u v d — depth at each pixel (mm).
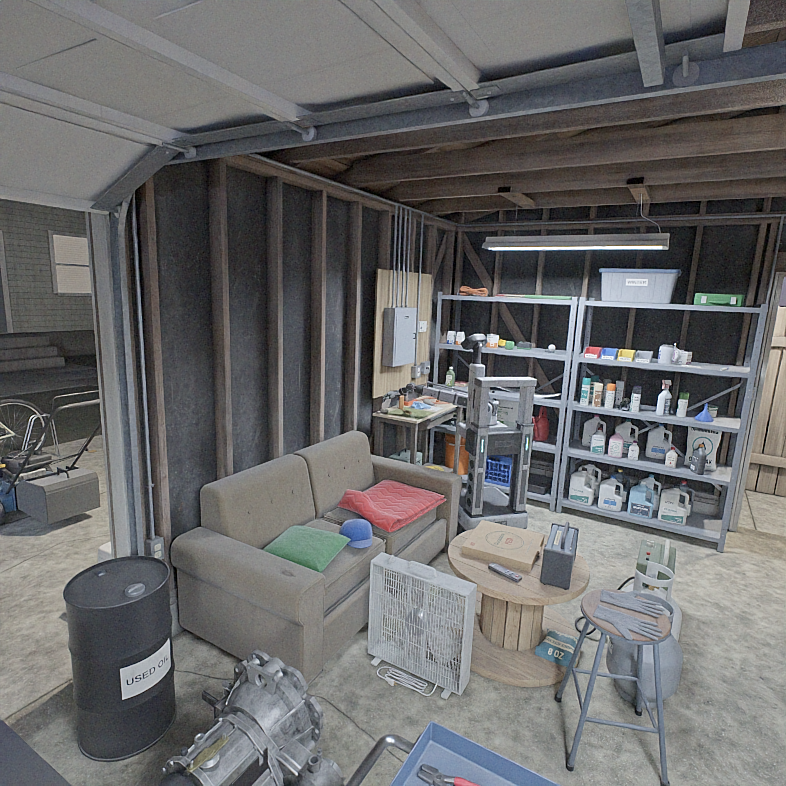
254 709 1452
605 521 4210
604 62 1015
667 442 4157
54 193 1832
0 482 3927
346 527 2772
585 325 4548
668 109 1887
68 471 3859
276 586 2145
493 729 2143
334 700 2261
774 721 2243
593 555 3640
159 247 2359
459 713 2218
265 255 2940
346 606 2455
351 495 3154
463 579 2463
